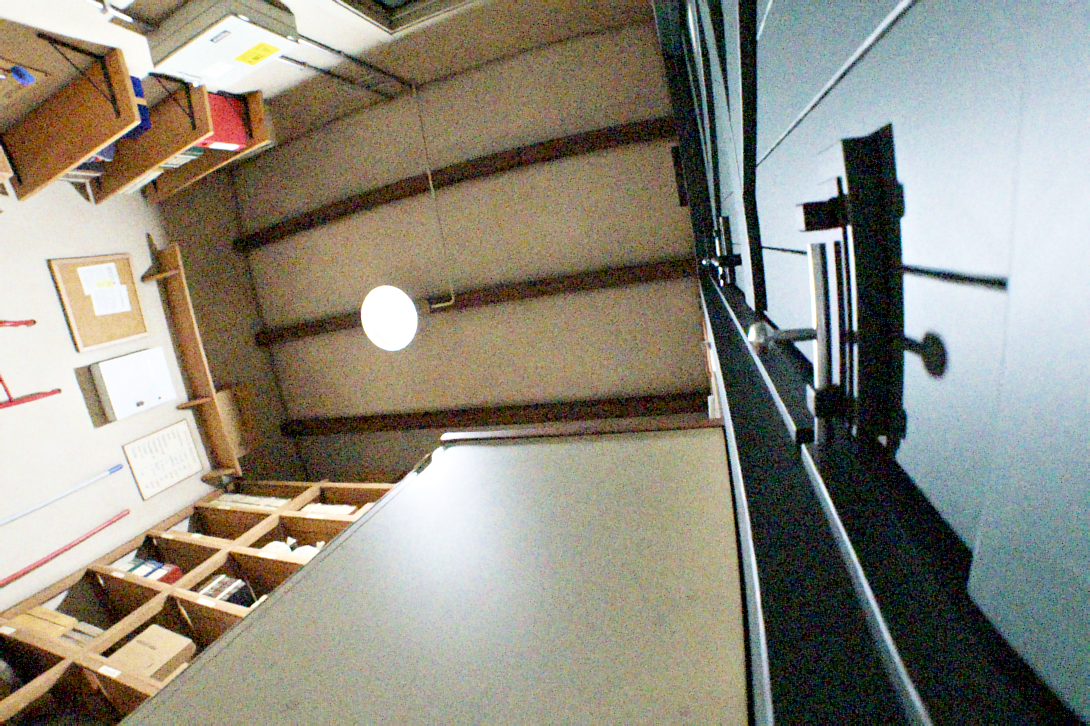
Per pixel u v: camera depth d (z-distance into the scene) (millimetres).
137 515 2311
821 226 250
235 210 3103
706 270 1726
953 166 150
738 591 379
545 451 766
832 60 248
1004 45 119
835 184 234
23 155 1708
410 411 3144
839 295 261
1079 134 83
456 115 2480
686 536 475
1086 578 89
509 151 2354
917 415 210
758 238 697
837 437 310
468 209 2626
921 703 110
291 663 373
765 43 402
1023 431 105
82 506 2034
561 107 2308
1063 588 95
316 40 1703
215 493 2801
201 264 2841
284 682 350
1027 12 112
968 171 142
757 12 402
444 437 905
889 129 196
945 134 151
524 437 843
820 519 227
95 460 2123
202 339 2842
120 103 1441
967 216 147
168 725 308
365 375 3175
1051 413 95
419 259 2806
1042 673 102
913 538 192
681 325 2463
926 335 193
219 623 1672
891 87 185
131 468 2305
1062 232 88
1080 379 87
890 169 204
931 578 153
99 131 1515
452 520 597
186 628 1760
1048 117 89
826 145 297
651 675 315
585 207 2433
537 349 2748
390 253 2853
